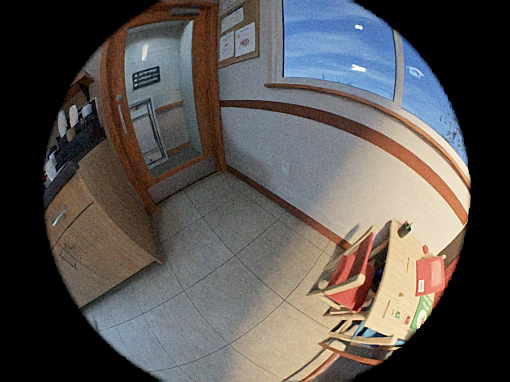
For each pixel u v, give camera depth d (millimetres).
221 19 378
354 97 352
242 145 1160
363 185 548
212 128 1231
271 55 519
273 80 639
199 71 782
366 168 499
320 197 815
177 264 741
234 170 1482
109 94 308
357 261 349
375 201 517
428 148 175
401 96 199
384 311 139
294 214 1090
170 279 643
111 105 380
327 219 846
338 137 545
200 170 1424
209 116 1146
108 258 339
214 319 486
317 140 646
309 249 859
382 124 335
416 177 276
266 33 383
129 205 653
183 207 1157
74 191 145
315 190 822
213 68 784
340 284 332
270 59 537
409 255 252
